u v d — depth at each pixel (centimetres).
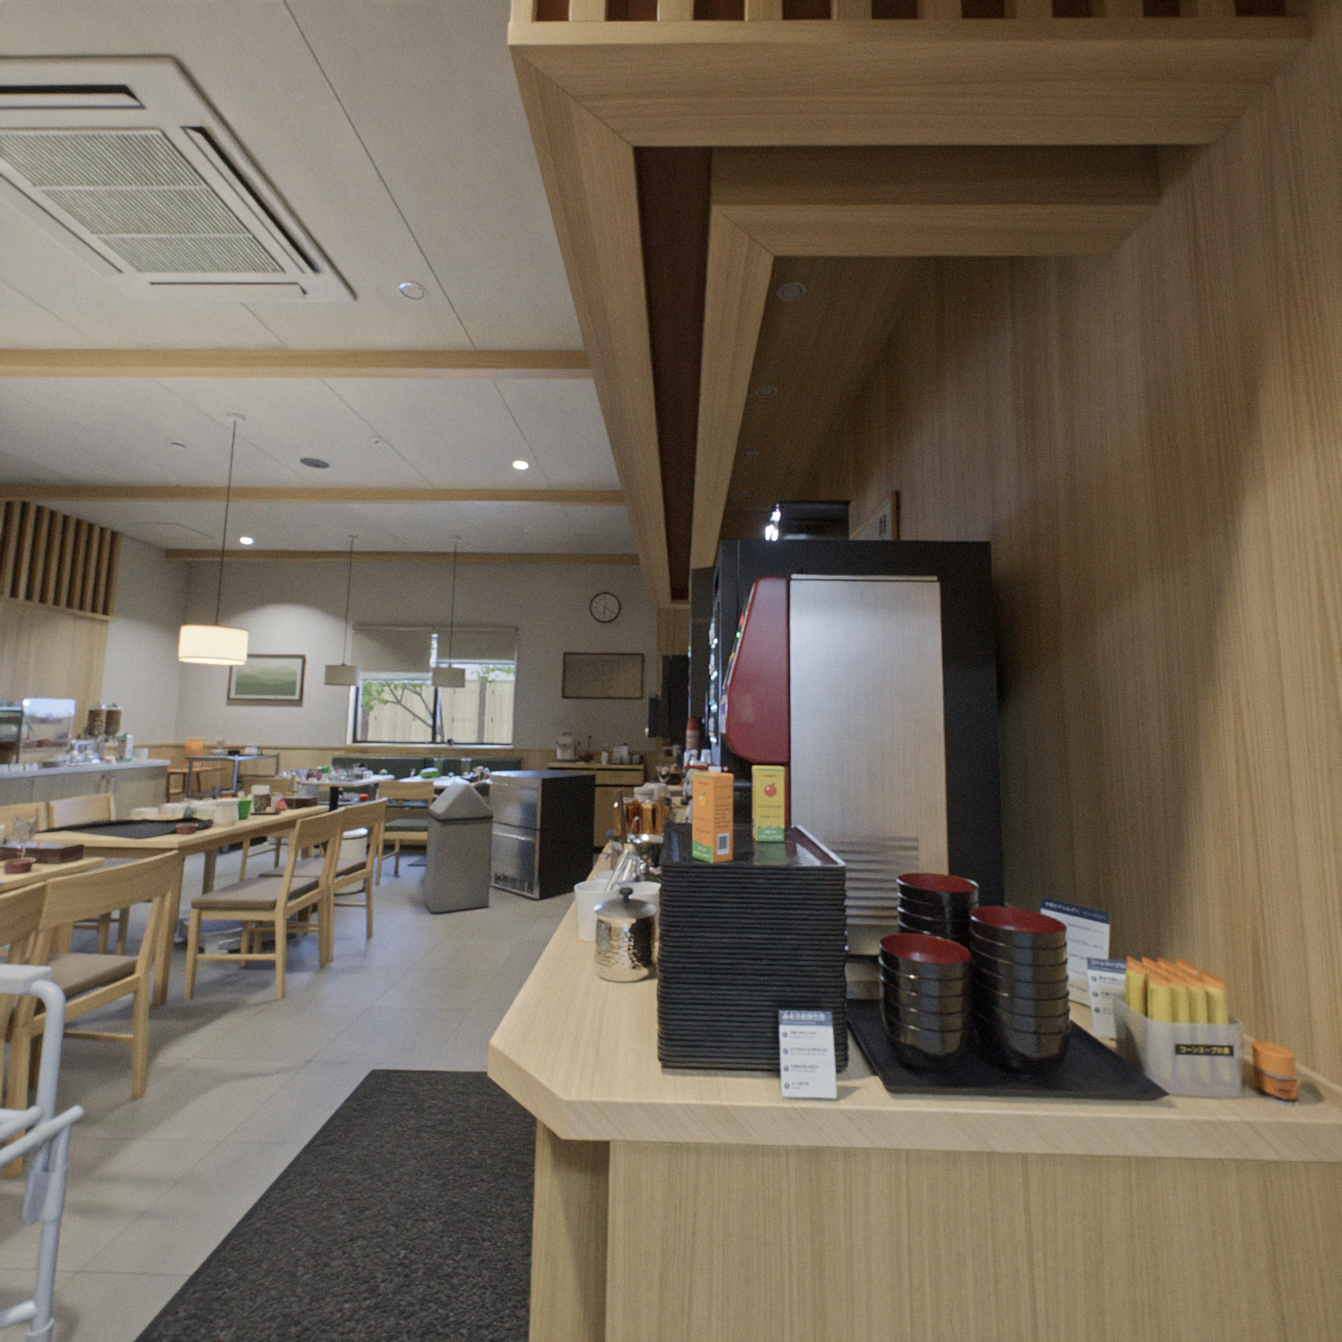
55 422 374.5
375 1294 139.1
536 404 343.9
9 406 355.8
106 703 591.2
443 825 417.4
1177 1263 69.7
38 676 528.2
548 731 663.6
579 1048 83.8
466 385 325.5
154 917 215.0
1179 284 100.1
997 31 80.3
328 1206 163.9
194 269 239.7
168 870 216.3
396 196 208.5
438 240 227.3
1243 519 88.1
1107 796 115.3
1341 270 75.3
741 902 79.9
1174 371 100.9
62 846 233.7
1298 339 80.5
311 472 444.5
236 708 672.9
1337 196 75.9
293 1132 193.5
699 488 234.1
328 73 169.0
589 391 329.5
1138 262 109.3
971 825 133.5
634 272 122.4
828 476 342.7
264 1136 191.5
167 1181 172.3
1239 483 88.8
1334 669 75.5
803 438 331.0
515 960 335.4
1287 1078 73.7
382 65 166.8
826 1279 70.3
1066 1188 70.7
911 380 218.5
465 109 178.4
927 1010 76.0
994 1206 70.7
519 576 681.8
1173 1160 70.8
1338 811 74.8
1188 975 78.8
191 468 440.8
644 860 147.7
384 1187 170.8
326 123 183.3
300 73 169.2
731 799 87.4
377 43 161.3
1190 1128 70.9
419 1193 168.9
